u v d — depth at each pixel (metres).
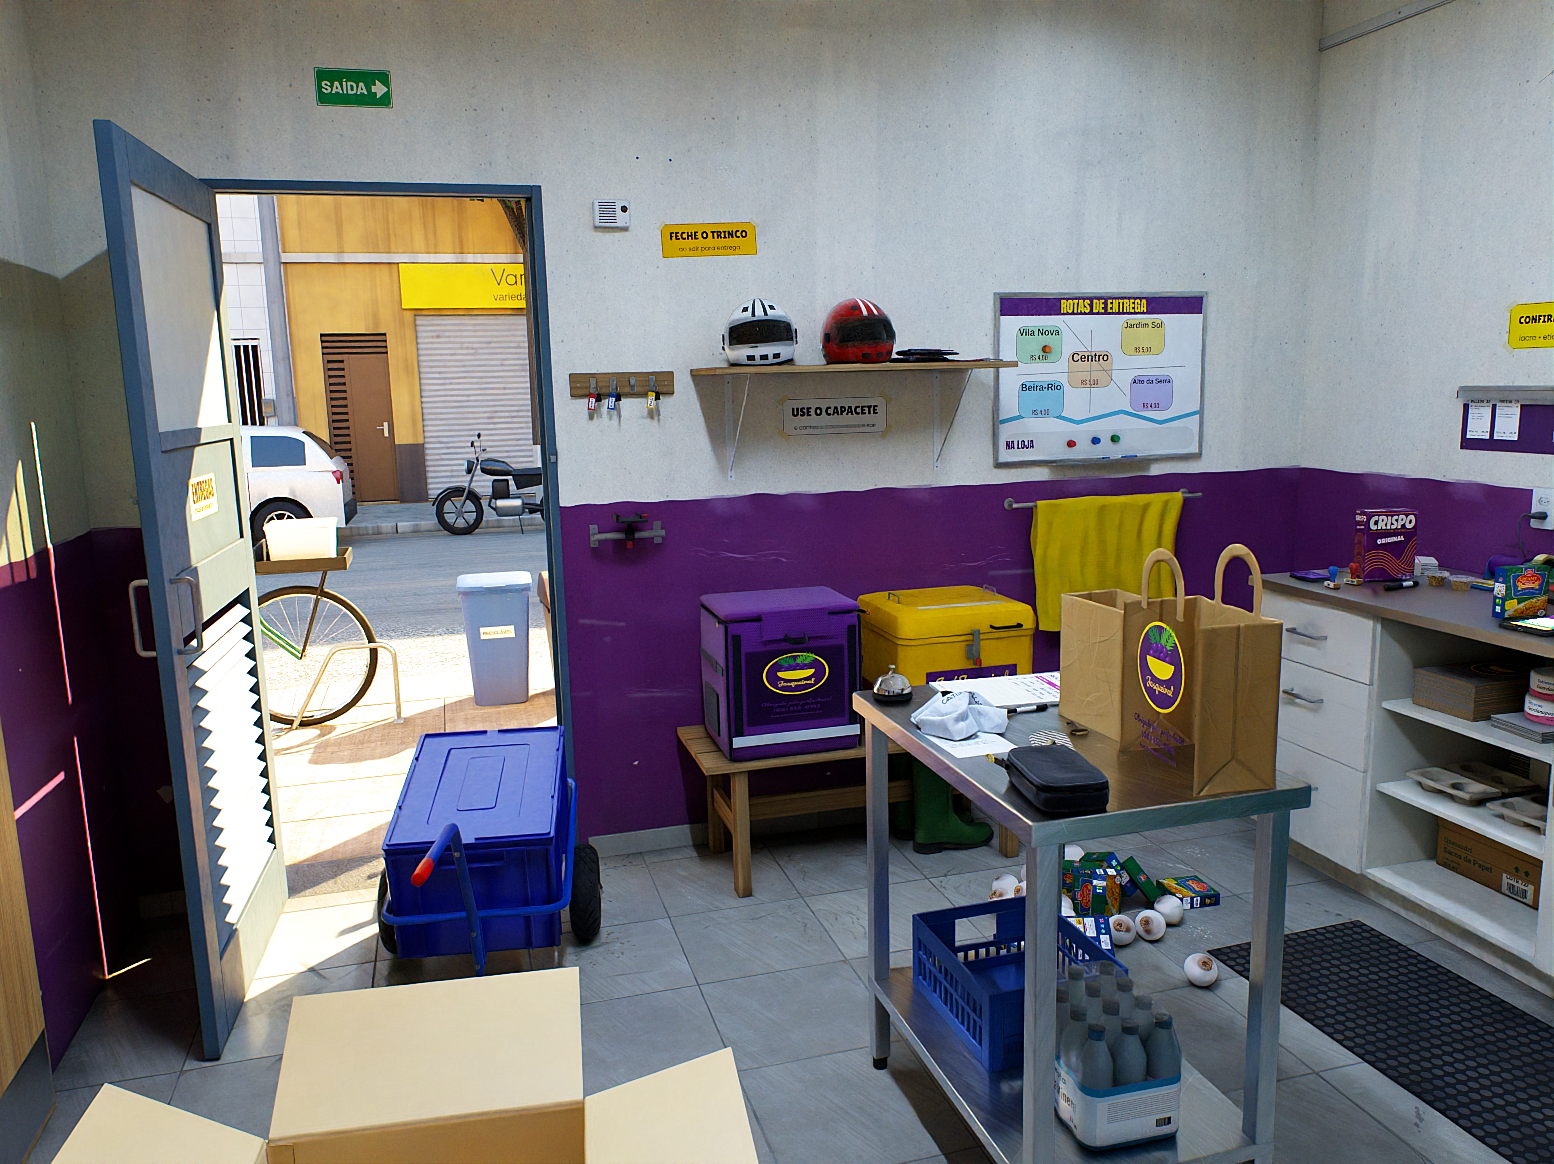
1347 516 4.115
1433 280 3.691
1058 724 2.226
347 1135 1.701
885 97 3.679
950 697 2.183
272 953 3.216
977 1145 2.343
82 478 3.212
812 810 3.719
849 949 3.156
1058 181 3.885
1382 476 3.944
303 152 3.250
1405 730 3.284
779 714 3.419
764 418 3.735
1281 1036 2.695
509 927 2.935
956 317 3.861
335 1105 1.726
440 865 2.850
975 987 2.234
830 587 3.889
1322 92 4.087
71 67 3.067
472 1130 1.732
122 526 3.272
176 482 2.681
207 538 2.920
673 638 3.766
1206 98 3.987
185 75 3.142
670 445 3.665
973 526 3.998
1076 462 4.002
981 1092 2.149
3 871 2.335
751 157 3.593
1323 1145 2.314
